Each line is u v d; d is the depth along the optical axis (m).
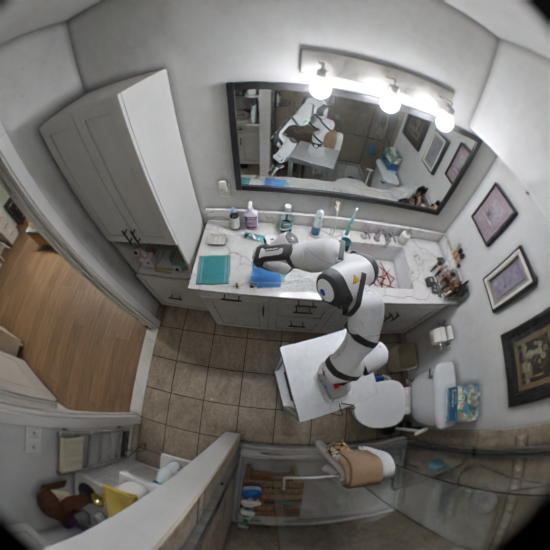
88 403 1.527
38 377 1.545
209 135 1.051
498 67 0.354
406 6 0.360
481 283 0.994
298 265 0.772
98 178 0.817
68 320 2.002
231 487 1.037
